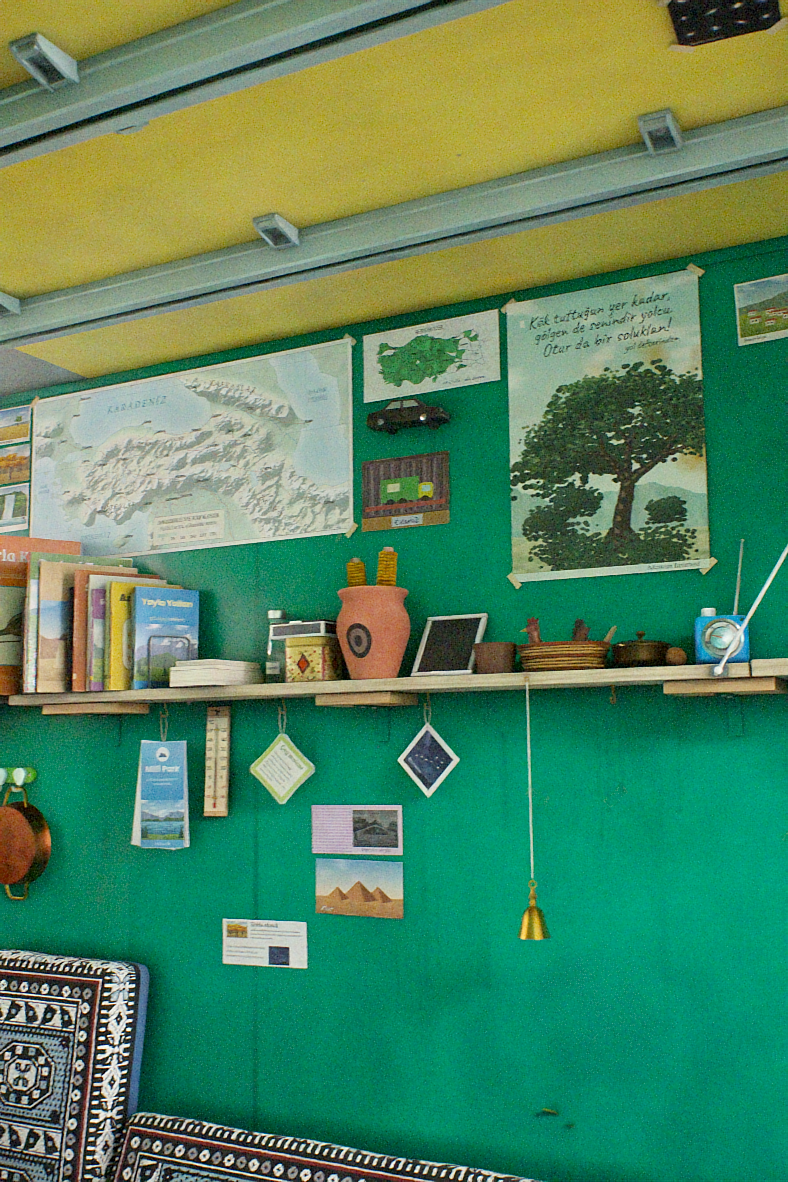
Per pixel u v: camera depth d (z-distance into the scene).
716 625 1.784
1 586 2.421
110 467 2.525
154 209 1.787
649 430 1.972
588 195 1.639
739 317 1.922
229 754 2.300
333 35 1.314
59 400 2.618
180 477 2.432
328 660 2.114
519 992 1.970
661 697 1.915
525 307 2.105
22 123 1.441
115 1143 2.184
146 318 2.234
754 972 1.801
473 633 2.050
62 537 2.566
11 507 2.650
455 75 1.442
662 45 1.386
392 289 2.108
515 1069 1.959
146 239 1.892
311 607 2.248
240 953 2.233
